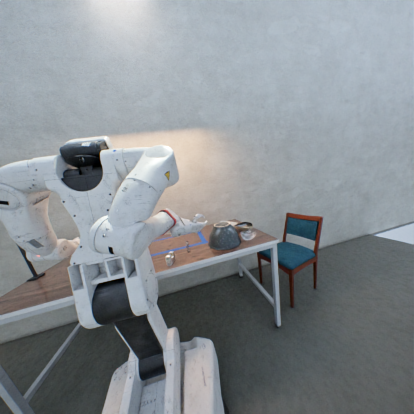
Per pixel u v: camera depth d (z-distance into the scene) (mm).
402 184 2294
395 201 2336
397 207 2376
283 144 1680
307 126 1706
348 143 1893
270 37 1422
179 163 1456
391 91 1889
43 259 534
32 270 942
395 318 1063
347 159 1941
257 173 1676
